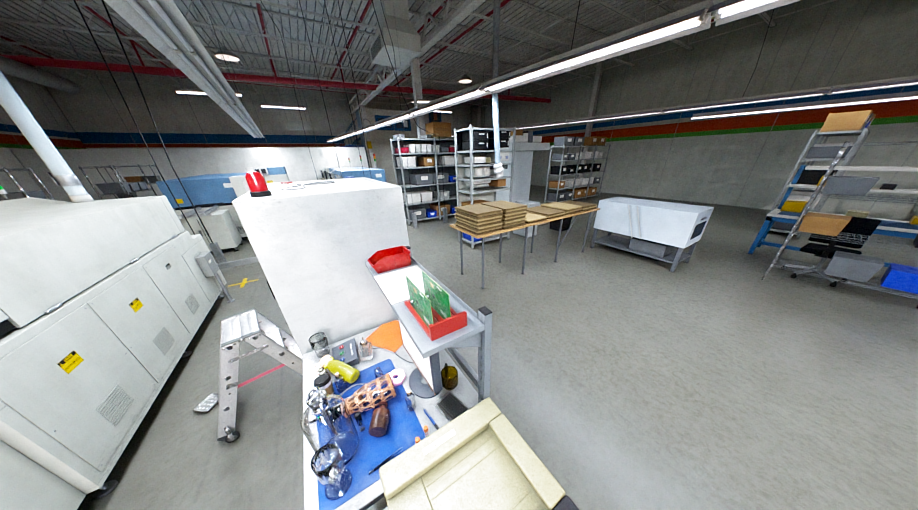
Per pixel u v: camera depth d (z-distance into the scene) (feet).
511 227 11.140
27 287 4.316
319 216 3.789
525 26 24.434
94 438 4.550
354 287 4.517
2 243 4.162
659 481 4.751
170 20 5.146
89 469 4.346
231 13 19.646
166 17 4.983
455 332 2.418
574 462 5.082
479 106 56.681
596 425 5.758
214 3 19.485
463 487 1.948
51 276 4.731
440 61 32.740
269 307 10.822
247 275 13.957
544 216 12.352
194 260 9.686
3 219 5.633
